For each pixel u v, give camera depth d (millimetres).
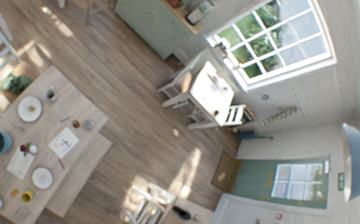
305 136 2291
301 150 2192
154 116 2275
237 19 1813
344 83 1407
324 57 1466
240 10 1587
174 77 2453
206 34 2117
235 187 2770
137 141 2038
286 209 1702
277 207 1836
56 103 934
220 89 2162
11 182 605
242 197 2473
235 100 2943
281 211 1751
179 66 2782
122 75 2079
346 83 1385
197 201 2431
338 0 844
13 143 676
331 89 1607
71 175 1108
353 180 241
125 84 2087
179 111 2578
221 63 2440
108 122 1846
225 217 2388
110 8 2018
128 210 1726
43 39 1417
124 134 1946
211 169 2775
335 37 1132
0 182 551
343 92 1496
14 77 862
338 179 1357
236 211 2334
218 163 2919
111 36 2058
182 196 2275
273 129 2979
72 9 1696
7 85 831
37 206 678
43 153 809
